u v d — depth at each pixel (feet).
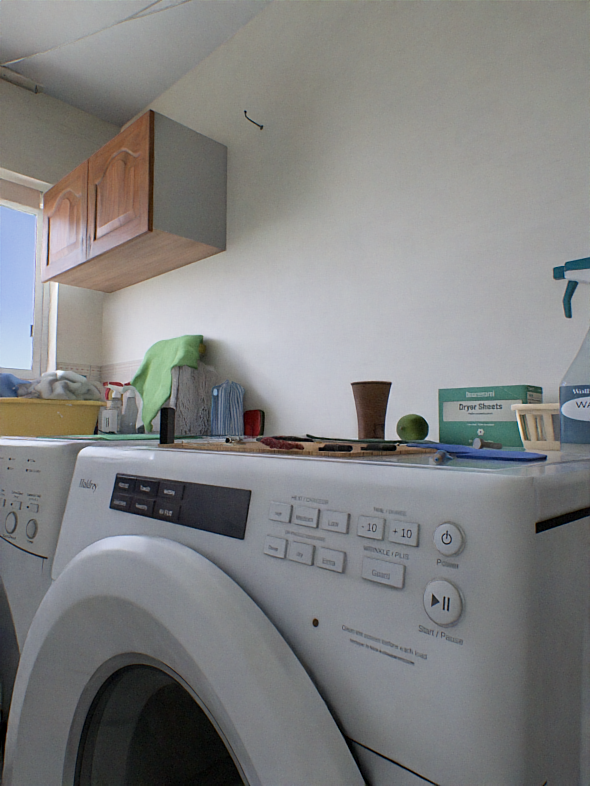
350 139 5.093
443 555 1.198
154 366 6.623
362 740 1.235
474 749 1.068
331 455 1.897
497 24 4.121
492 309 4.001
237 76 6.411
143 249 6.382
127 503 2.159
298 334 5.444
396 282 4.625
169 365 6.394
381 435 3.668
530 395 3.073
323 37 5.425
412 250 4.528
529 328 3.802
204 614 1.433
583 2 3.700
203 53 6.826
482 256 4.082
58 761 2.205
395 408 4.559
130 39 6.616
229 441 2.731
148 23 6.358
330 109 5.301
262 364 5.814
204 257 6.652
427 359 4.366
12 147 7.351
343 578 1.362
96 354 8.540
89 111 8.097
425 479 1.286
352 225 5.014
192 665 1.487
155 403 6.316
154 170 5.745
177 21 6.317
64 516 2.592
